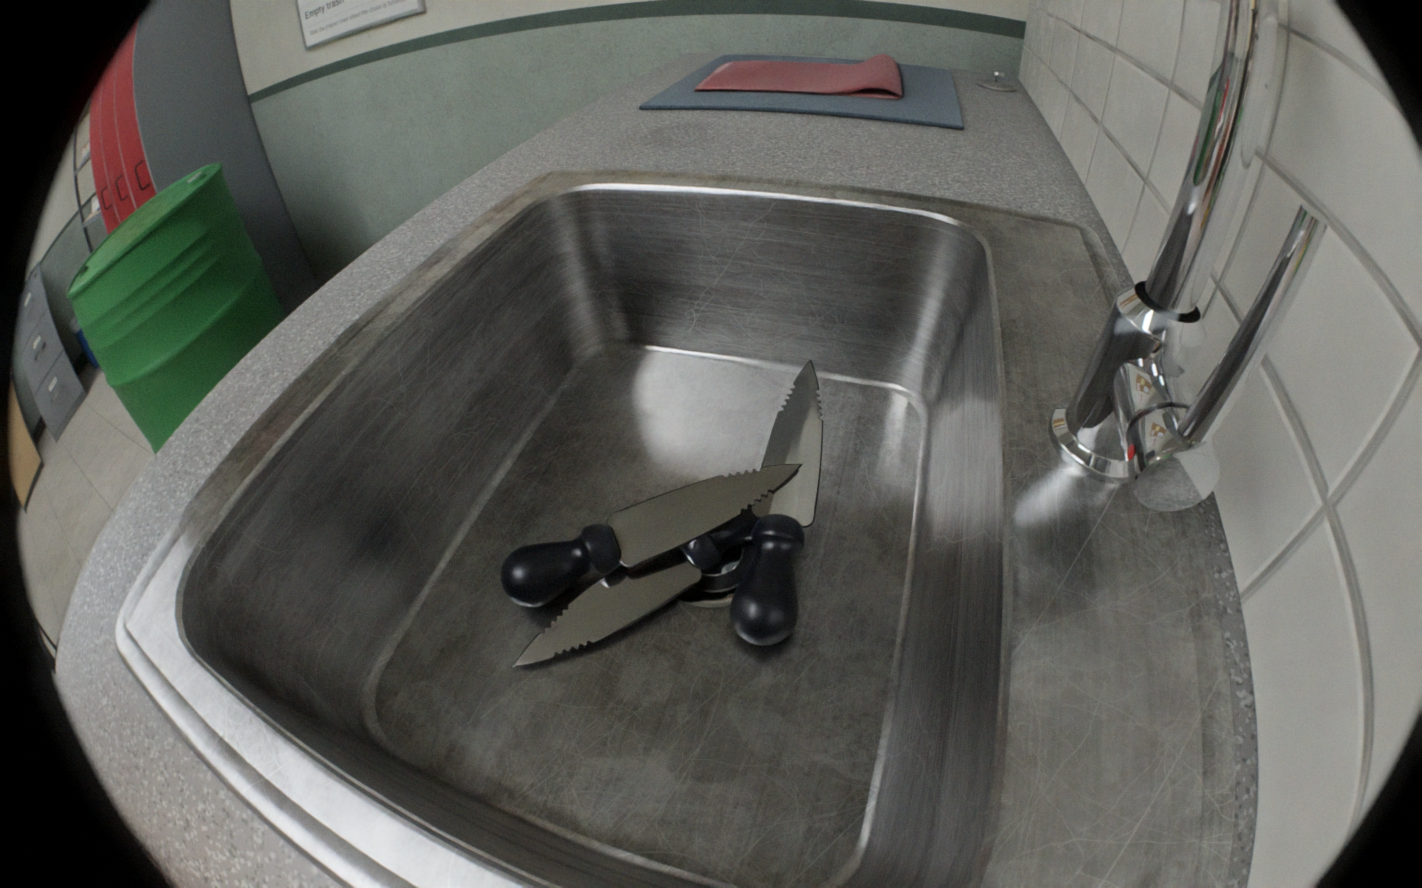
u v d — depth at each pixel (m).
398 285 0.379
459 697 0.340
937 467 0.415
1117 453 0.229
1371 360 0.122
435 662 0.357
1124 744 0.156
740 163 0.513
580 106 1.163
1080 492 0.232
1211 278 0.249
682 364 0.573
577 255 0.526
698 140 0.569
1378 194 0.105
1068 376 0.286
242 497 0.248
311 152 1.411
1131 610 0.191
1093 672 0.176
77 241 1.805
